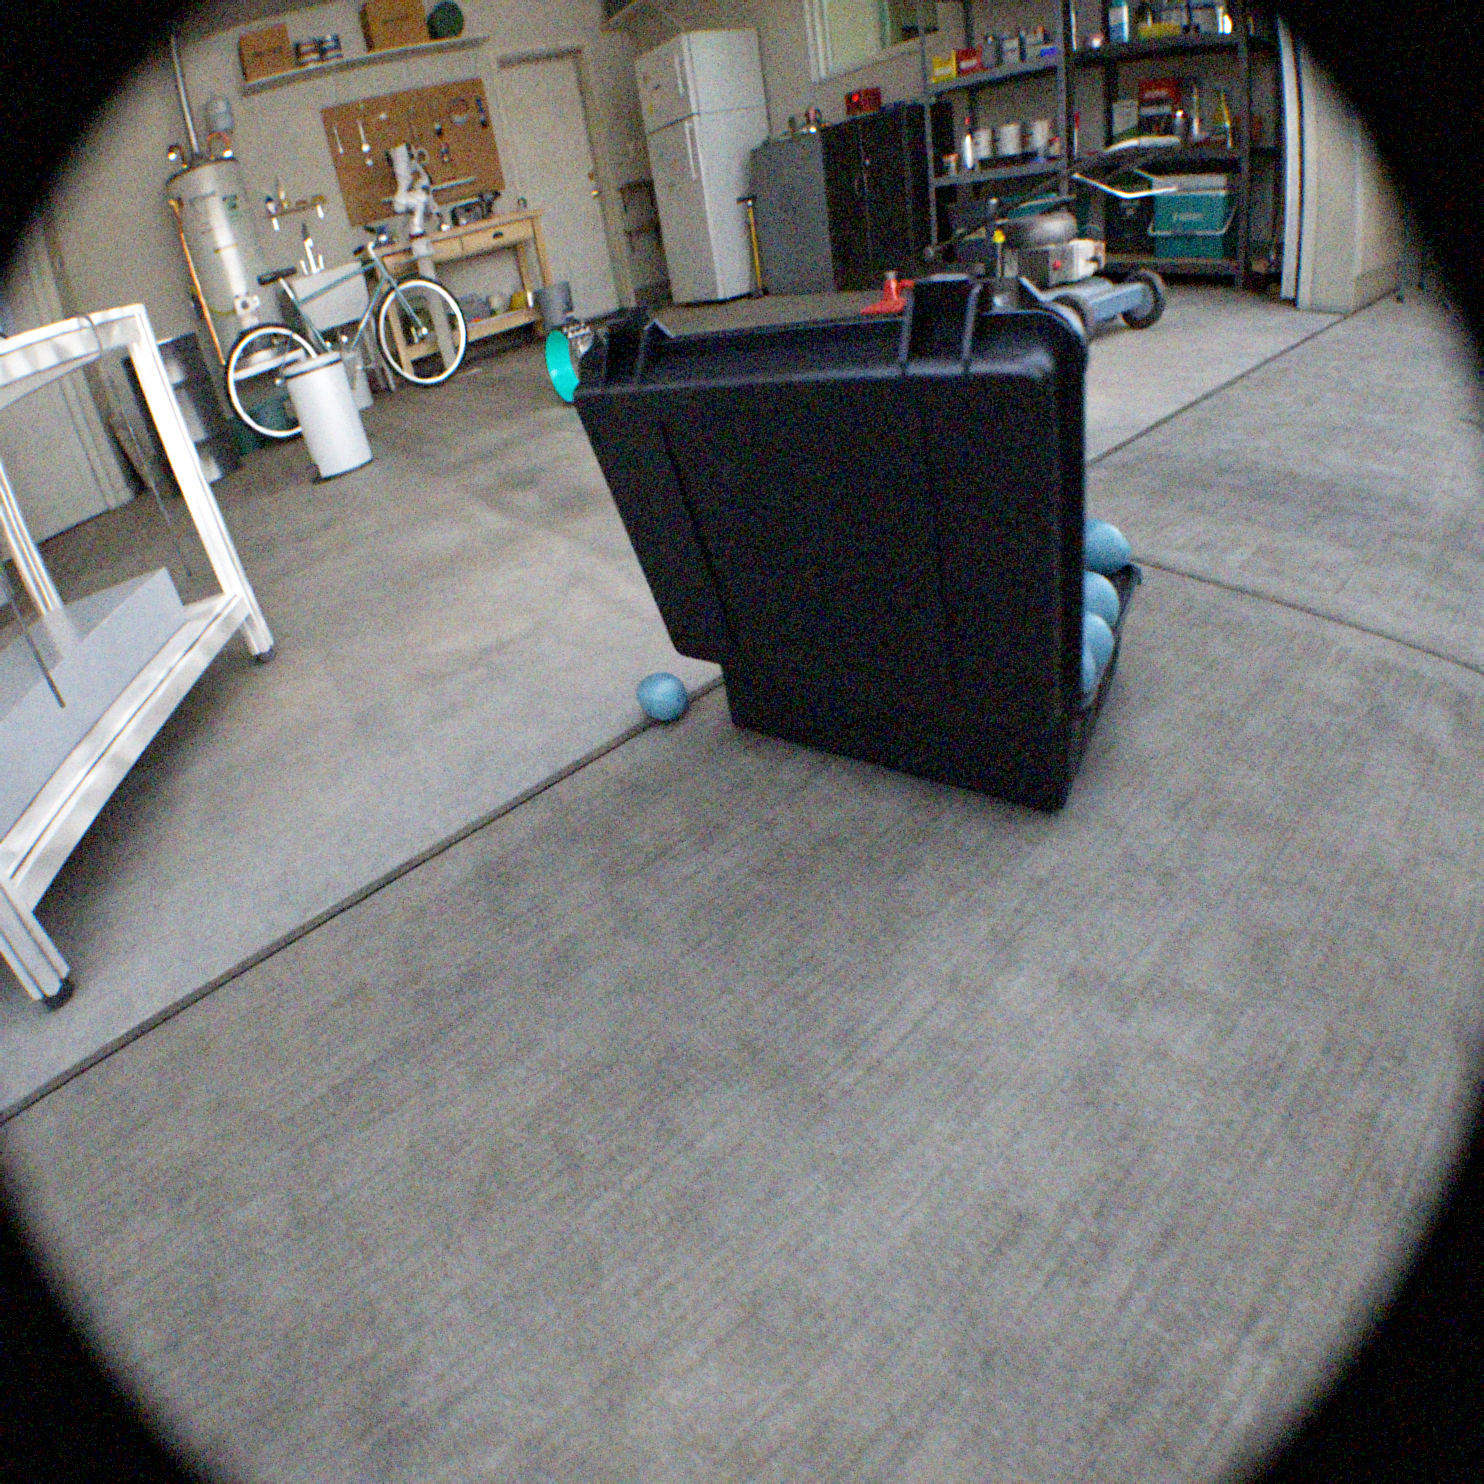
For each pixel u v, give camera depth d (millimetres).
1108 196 3634
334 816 1005
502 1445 414
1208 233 3039
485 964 739
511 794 966
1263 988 551
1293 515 1181
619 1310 470
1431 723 730
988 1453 370
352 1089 645
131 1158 612
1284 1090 486
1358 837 640
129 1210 569
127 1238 547
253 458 4453
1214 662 900
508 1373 447
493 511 2093
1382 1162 425
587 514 1888
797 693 874
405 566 1851
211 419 3994
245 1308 496
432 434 3443
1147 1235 439
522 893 812
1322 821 666
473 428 3318
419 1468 406
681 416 613
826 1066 585
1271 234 3074
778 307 4808
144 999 780
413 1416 431
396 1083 643
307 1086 654
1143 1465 344
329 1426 428
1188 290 3084
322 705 1298
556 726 1081
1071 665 602
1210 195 2981
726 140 5194
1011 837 739
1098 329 2625
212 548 1405
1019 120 3861
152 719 1088
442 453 2987
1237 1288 400
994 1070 553
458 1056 656
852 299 4468
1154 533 1214
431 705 1211
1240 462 1401
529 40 5745
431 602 1601
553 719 1099
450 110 5571
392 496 2543
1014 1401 388
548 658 1266
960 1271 450
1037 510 490
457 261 6026
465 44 5349
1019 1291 433
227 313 4662
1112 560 831
